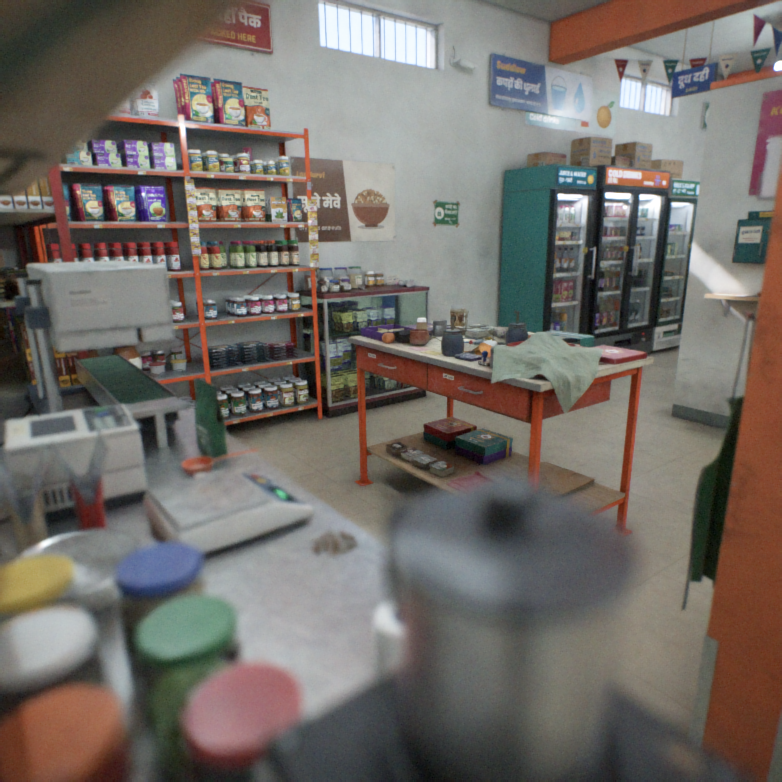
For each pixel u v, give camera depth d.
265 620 0.768
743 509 1.201
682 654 1.901
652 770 0.326
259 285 4.316
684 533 2.664
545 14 5.289
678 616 2.089
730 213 3.795
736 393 3.957
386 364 2.824
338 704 0.375
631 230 5.816
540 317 5.424
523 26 5.304
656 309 6.478
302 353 4.372
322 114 4.328
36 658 0.501
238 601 0.809
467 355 2.470
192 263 3.994
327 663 0.689
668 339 6.746
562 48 5.434
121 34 0.240
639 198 5.783
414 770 0.306
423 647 0.273
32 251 3.398
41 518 0.879
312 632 0.744
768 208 3.613
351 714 0.367
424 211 5.078
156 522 0.977
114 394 1.521
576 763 0.278
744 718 1.275
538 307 5.423
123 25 0.230
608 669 0.271
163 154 3.400
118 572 0.628
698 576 1.334
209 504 0.959
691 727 1.385
